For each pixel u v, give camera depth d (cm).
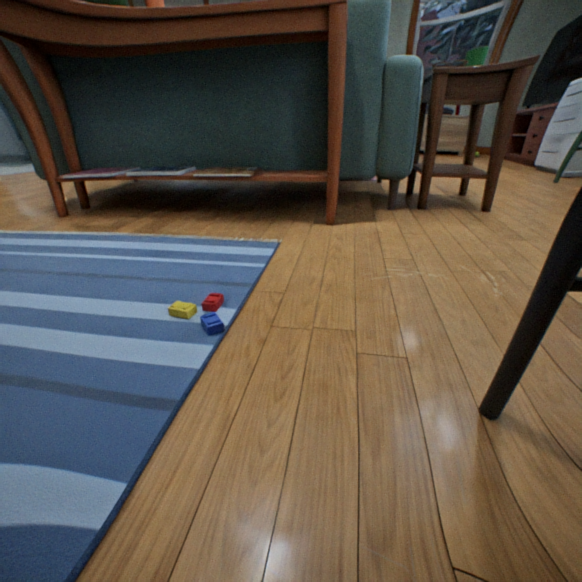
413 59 115.7
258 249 102.2
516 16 352.9
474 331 60.9
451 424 42.2
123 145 148.9
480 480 35.0
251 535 30.9
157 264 92.1
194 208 156.7
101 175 134.2
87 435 40.9
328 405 45.6
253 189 200.9
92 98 140.9
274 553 29.4
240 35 104.0
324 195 180.2
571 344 56.3
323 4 95.3
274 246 104.5
